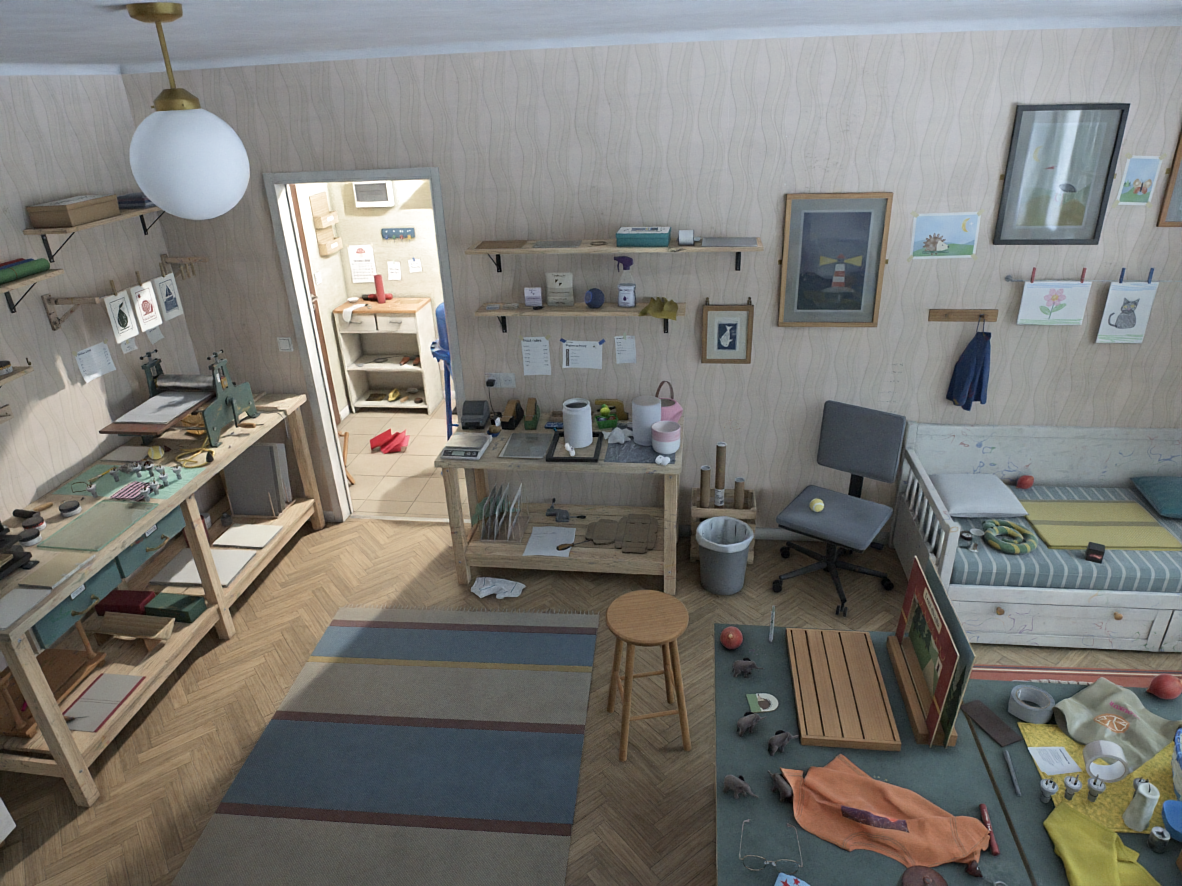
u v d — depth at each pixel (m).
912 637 2.339
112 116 3.650
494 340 4.044
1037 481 3.923
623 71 3.396
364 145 3.691
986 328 3.670
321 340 5.745
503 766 2.947
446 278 3.918
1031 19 3.081
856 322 3.726
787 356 3.866
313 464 4.546
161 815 2.795
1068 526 3.533
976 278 3.575
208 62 3.607
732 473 4.196
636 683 3.339
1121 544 3.378
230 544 4.062
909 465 3.862
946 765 1.961
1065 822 1.781
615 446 3.762
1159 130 3.204
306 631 3.745
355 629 3.737
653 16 2.514
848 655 2.313
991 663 3.354
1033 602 3.315
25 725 2.866
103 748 2.921
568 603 3.873
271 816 2.772
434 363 6.243
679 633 2.733
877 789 1.881
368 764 2.978
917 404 3.883
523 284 3.889
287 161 3.775
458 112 3.566
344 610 3.878
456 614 3.816
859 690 2.180
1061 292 3.507
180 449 3.680
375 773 2.937
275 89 3.630
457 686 3.354
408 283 6.093
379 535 4.534
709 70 3.347
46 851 2.665
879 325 3.735
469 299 3.963
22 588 2.671
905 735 2.058
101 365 3.633
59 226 3.184
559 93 3.472
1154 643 3.323
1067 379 3.722
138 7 1.542
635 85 3.414
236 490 4.314
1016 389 3.779
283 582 4.131
